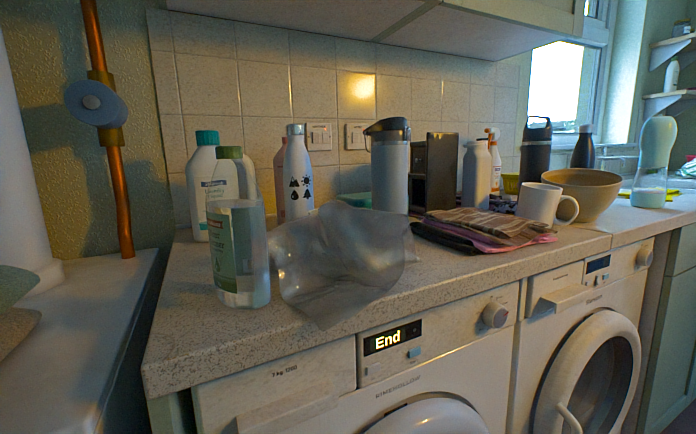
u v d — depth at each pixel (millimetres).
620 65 1839
